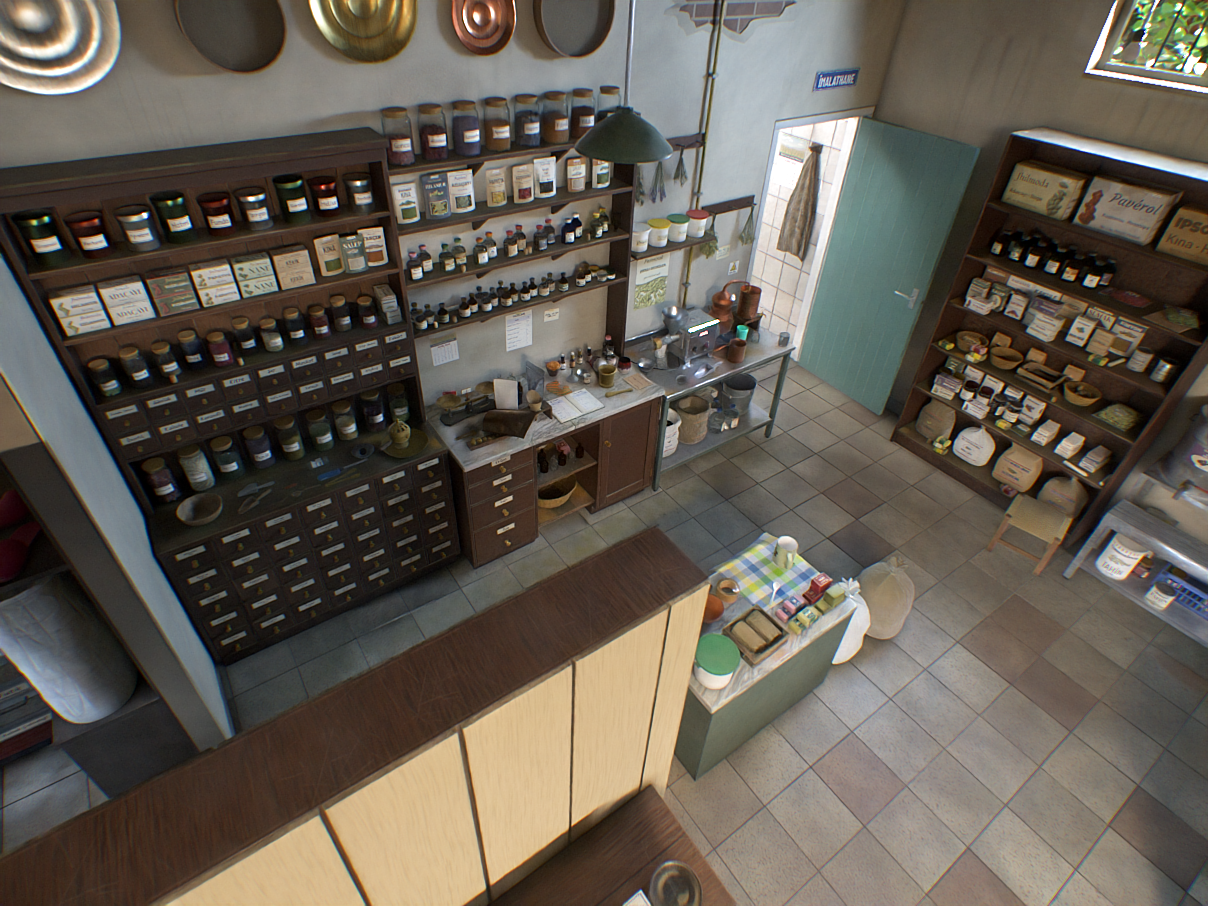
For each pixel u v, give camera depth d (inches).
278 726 30.18
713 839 109.04
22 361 74.55
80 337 94.51
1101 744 124.27
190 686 100.76
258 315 113.84
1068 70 142.63
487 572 151.55
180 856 25.94
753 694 109.39
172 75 90.94
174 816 27.06
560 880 45.31
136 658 92.64
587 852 46.73
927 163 168.29
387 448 130.44
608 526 164.38
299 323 114.36
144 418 105.08
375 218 116.71
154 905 24.75
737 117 153.54
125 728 99.03
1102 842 110.78
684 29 133.29
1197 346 139.40
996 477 176.00
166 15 87.36
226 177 93.88
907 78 171.16
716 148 154.81
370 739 29.86
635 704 40.77
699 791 114.99
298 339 114.66
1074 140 140.16
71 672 89.56
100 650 92.31
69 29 82.63
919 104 170.79
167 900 24.90
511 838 40.57
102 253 91.89
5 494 86.91
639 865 46.20
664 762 50.01
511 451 134.25
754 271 237.39
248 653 131.93
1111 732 126.23
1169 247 129.99
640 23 127.09
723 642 104.65
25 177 83.24
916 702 129.72
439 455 132.06
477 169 119.37
